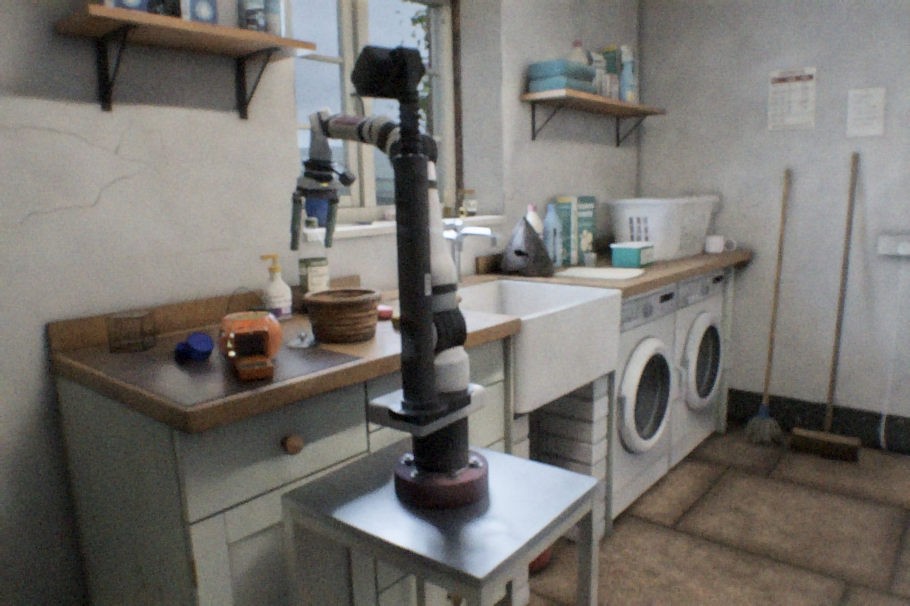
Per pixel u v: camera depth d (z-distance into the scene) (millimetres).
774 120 3075
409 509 1080
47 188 1368
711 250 3159
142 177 1524
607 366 2088
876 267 2888
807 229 3056
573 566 2131
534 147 2773
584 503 1128
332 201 1354
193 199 1628
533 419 2320
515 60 2612
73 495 1452
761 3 3032
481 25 2580
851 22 2800
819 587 1951
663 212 2778
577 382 1944
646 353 2372
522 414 1778
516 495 1120
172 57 1551
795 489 2603
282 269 1855
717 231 3336
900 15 2676
